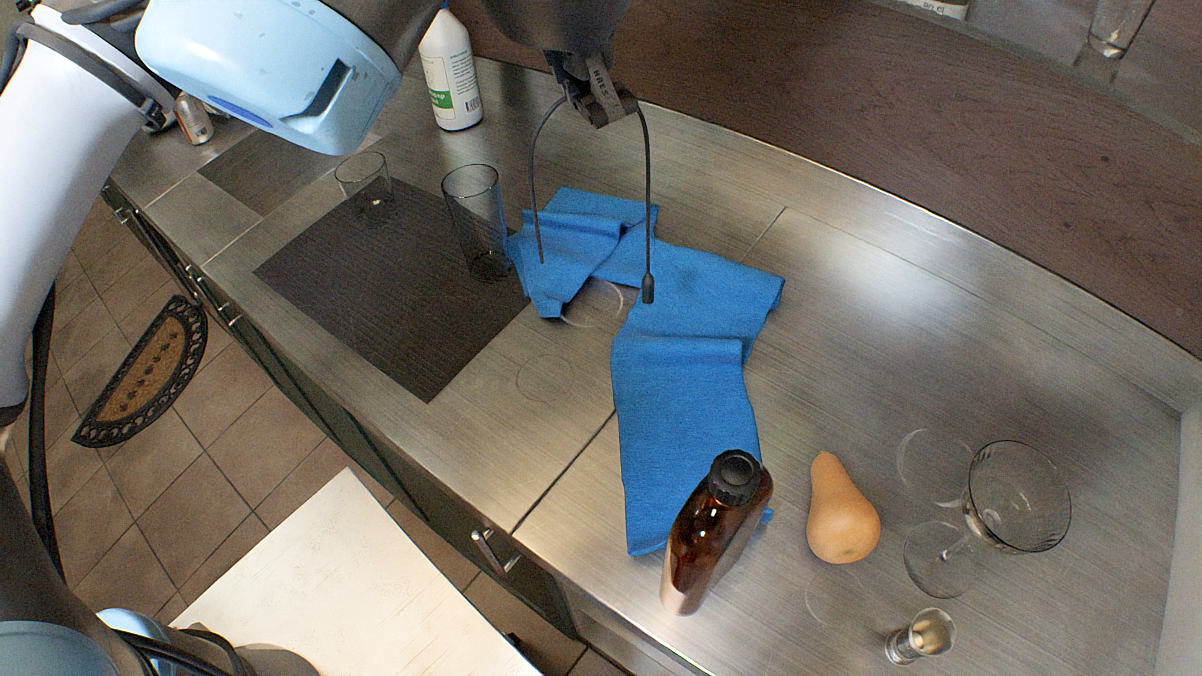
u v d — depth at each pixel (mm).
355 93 109
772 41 657
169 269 1239
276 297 755
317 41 95
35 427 151
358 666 446
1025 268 640
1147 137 438
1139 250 518
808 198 794
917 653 419
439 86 911
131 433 1676
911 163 656
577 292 733
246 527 1488
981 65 517
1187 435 572
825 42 616
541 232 791
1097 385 622
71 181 136
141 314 2036
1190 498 510
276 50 91
